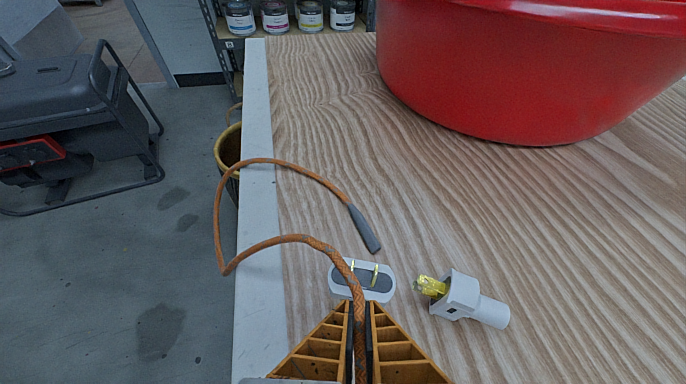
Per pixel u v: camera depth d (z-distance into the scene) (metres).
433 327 0.161
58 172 1.228
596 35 0.167
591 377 0.148
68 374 0.831
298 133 0.276
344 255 0.189
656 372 0.151
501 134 0.252
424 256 0.191
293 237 0.143
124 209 1.238
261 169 0.244
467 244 0.199
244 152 0.257
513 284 0.181
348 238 0.198
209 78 1.942
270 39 0.430
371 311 0.108
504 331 0.161
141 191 1.310
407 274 0.182
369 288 0.136
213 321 0.947
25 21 1.800
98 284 1.012
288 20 1.668
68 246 1.106
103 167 1.402
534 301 0.174
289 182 0.231
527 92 0.210
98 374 0.834
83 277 1.027
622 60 0.178
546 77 0.196
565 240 0.205
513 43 0.186
